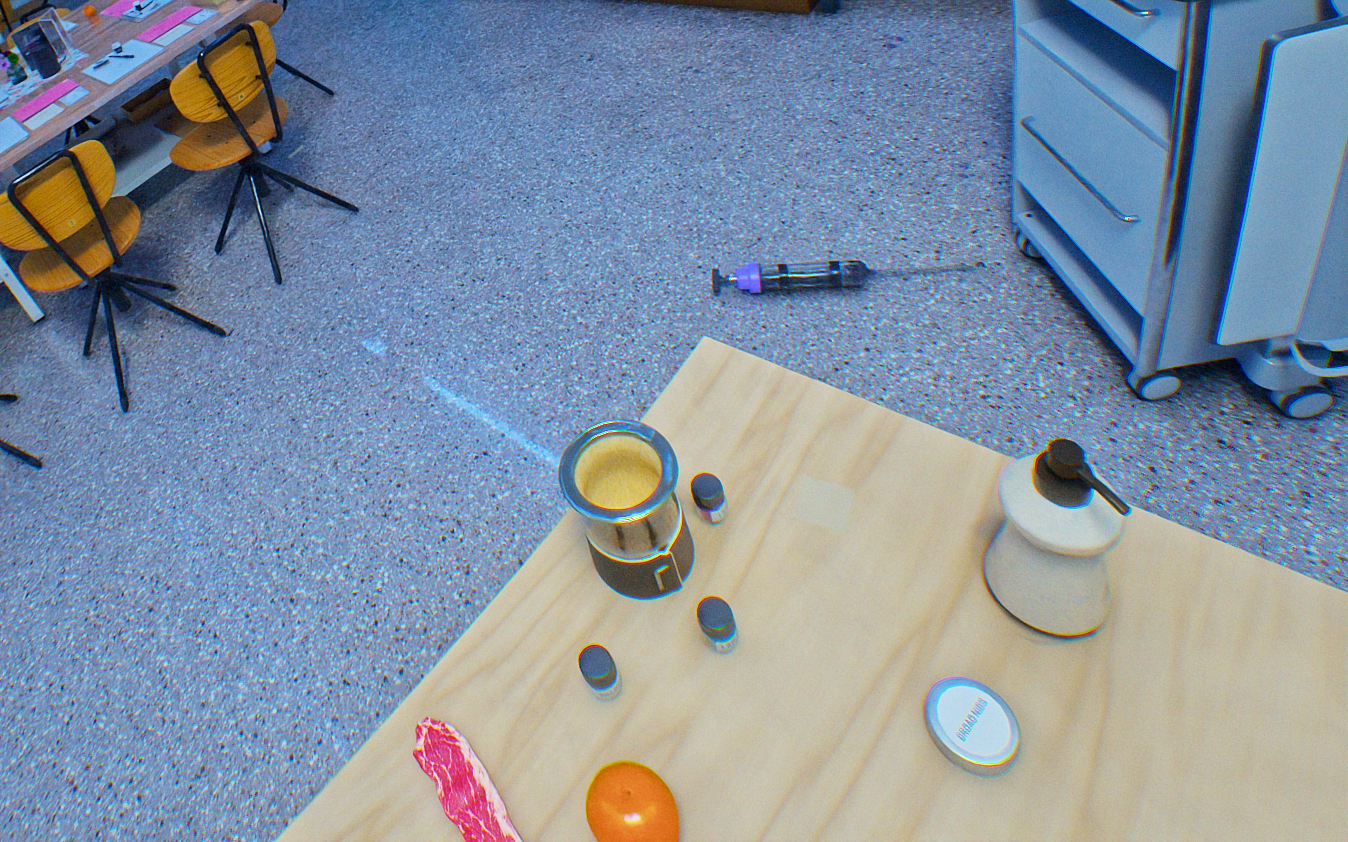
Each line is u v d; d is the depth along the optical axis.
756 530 0.580
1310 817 0.312
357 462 1.790
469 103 3.091
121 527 1.860
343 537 1.615
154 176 3.626
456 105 3.119
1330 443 0.952
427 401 1.878
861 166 1.915
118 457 2.095
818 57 2.390
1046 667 0.417
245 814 1.168
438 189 2.673
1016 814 0.366
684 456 0.668
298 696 1.328
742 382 0.707
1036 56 1.243
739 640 0.514
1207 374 1.115
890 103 2.061
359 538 1.598
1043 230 1.391
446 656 0.594
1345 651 0.354
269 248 2.577
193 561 1.695
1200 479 1.002
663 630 0.544
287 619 1.482
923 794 0.393
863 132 2.016
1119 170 1.066
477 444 1.703
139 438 2.136
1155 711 0.374
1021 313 1.373
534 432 1.669
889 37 2.309
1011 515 0.416
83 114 2.515
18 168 4.389
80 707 1.448
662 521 0.545
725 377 0.721
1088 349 1.251
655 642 0.539
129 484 1.987
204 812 1.192
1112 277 1.139
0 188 4.230
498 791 0.490
